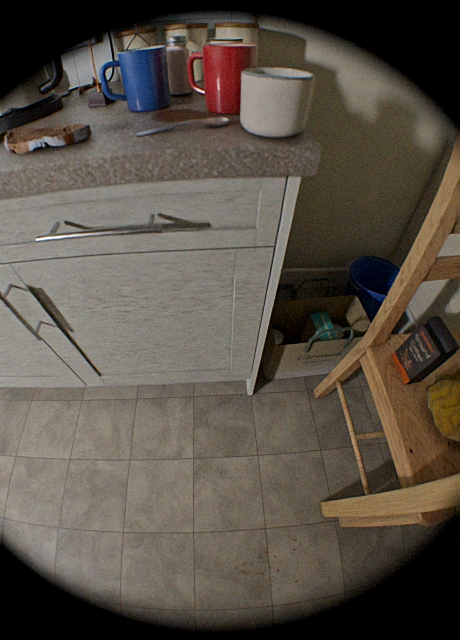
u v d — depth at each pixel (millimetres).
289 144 314
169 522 803
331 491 843
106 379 890
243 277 539
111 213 421
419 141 822
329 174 937
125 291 568
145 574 711
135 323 660
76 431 978
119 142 334
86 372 844
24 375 871
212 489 861
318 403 1029
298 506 822
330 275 1334
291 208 421
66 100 554
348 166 911
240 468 899
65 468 897
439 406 499
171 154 312
